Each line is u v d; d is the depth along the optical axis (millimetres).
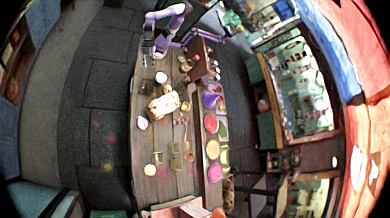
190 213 509
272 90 2735
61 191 532
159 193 648
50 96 730
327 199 1573
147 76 781
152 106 634
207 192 756
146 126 665
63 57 851
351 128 1230
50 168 586
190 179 800
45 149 598
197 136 879
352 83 864
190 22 1674
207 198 744
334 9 466
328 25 963
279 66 4430
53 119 736
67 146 801
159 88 819
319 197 2793
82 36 1024
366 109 495
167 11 457
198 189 816
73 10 857
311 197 3102
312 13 1358
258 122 3039
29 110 490
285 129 2596
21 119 375
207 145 828
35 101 568
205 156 817
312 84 3398
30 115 499
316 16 1251
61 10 684
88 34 1082
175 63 949
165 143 760
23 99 413
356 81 682
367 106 459
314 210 2711
